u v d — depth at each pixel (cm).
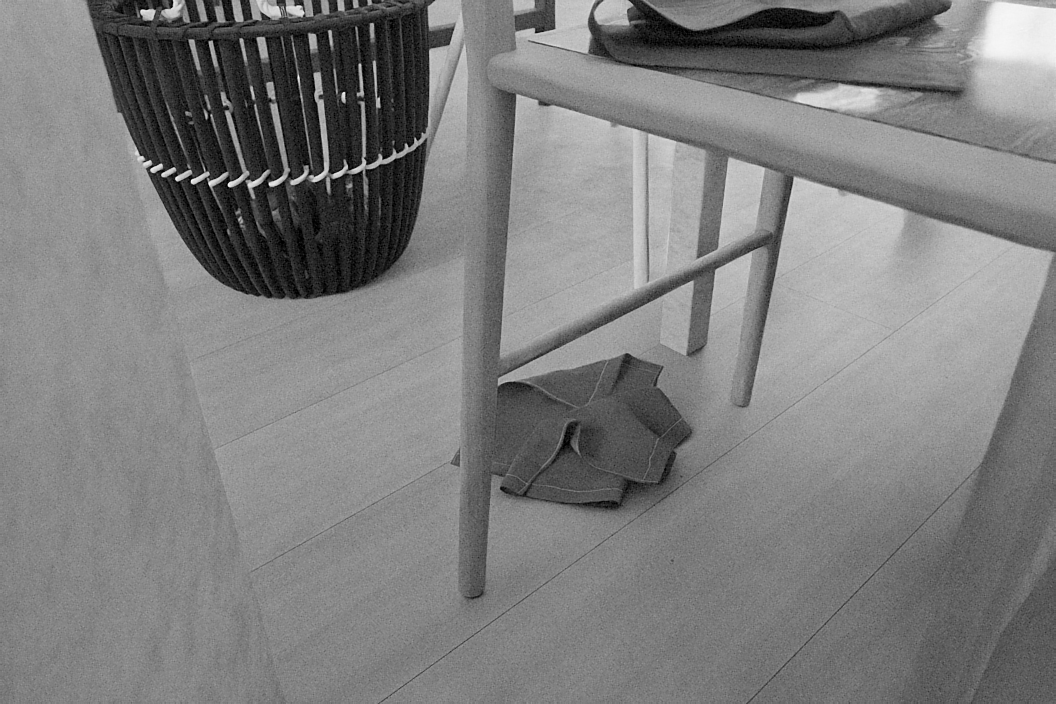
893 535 76.8
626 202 145.1
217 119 96.1
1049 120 35.9
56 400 24.5
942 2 53.6
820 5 53.3
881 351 103.4
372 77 100.2
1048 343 29.9
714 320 110.4
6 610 21.1
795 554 75.0
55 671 23.3
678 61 44.8
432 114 142.3
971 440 88.4
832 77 41.8
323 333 109.0
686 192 93.0
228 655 39.2
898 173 32.2
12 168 22.9
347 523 79.2
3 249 22.2
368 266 117.2
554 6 184.4
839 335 106.7
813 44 46.5
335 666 65.7
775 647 66.6
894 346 104.3
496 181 52.4
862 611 69.5
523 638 67.7
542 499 81.6
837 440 88.7
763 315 86.6
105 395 27.8
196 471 36.5
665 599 70.9
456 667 65.5
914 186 31.8
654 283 71.4
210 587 37.3
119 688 27.3
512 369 62.4
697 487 82.8
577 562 74.6
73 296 26.0
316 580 73.2
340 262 113.4
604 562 74.5
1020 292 115.7
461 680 64.5
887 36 50.2
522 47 49.6
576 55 47.7
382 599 71.3
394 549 76.2
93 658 25.6
